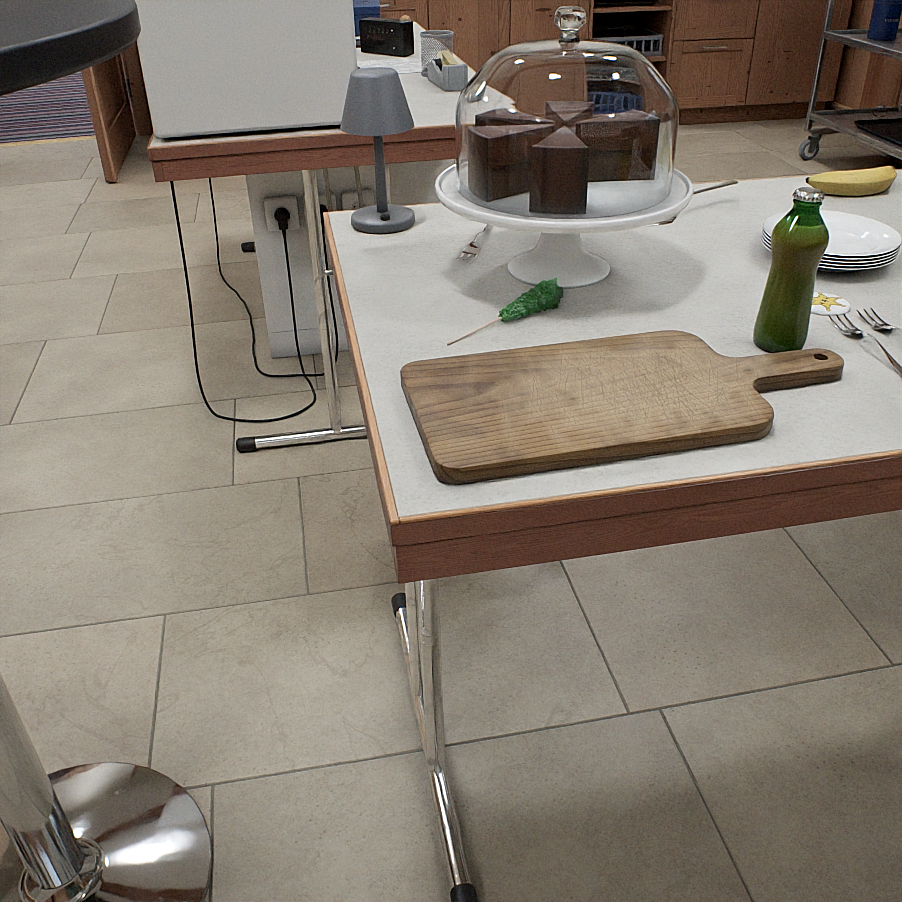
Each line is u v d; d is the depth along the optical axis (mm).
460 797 1304
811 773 1321
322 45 1609
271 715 1440
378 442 761
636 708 1436
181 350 2561
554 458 711
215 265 3117
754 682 1475
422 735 1367
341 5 1578
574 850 1228
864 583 1670
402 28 2327
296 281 2393
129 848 1222
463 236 1183
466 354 858
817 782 1308
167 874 1194
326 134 1679
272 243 2323
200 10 1539
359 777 1337
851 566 1712
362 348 911
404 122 1130
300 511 1904
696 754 1357
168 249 3266
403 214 1215
